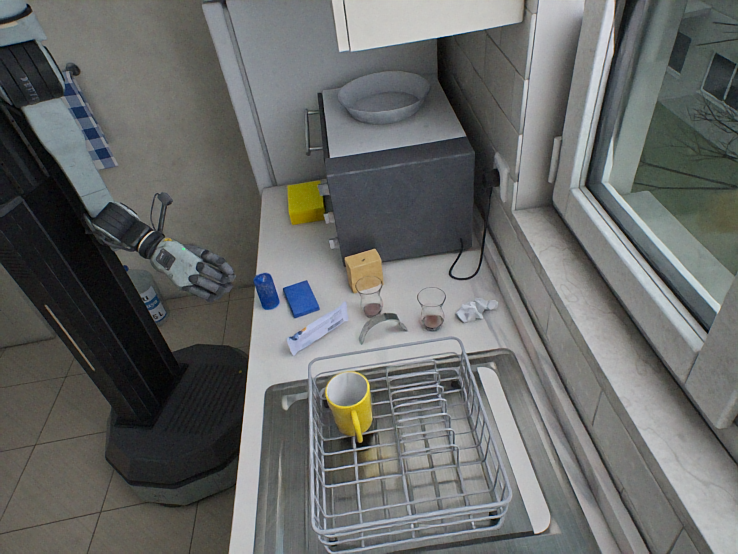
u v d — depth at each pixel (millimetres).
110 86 2065
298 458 995
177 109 2139
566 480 907
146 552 1826
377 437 1005
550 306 1006
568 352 951
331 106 1445
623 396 788
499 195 1186
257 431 1044
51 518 1960
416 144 1242
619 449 818
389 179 1204
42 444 2193
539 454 946
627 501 827
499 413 1015
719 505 671
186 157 2270
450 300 1253
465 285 1286
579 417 938
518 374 1072
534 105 1003
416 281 1315
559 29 922
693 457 715
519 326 1142
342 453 992
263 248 1485
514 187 1114
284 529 904
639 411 768
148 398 1849
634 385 800
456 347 1145
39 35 1138
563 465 930
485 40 1178
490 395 1047
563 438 967
